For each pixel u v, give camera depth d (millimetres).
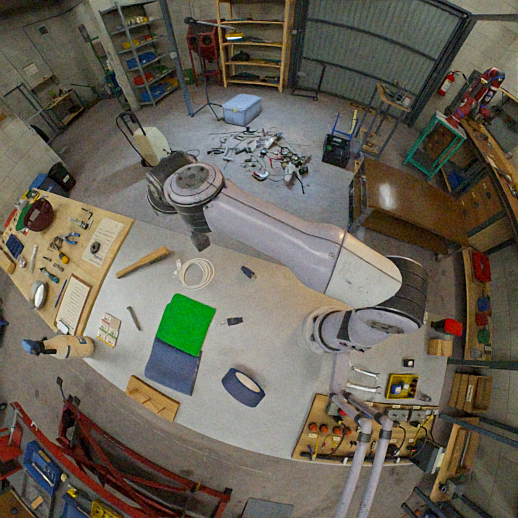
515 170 982
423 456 305
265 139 2109
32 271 569
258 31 1937
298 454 384
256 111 2218
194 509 734
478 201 1204
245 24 1838
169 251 621
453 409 1003
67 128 2682
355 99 2705
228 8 1565
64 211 696
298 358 509
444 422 967
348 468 907
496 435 470
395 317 120
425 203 1280
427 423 387
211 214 136
